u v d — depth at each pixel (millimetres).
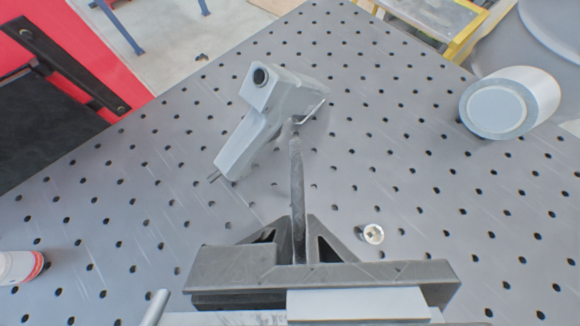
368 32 522
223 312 70
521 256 334
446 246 339
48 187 395
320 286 65
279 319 66
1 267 295
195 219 366
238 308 77
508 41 973
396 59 488
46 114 408
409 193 372
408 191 374
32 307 324
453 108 435
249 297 75
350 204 368
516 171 382
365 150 405
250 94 277
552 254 331
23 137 408
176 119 443
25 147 421
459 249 337
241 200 376
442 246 340
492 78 344
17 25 330
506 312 305
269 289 68
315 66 496
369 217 359
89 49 412
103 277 336
